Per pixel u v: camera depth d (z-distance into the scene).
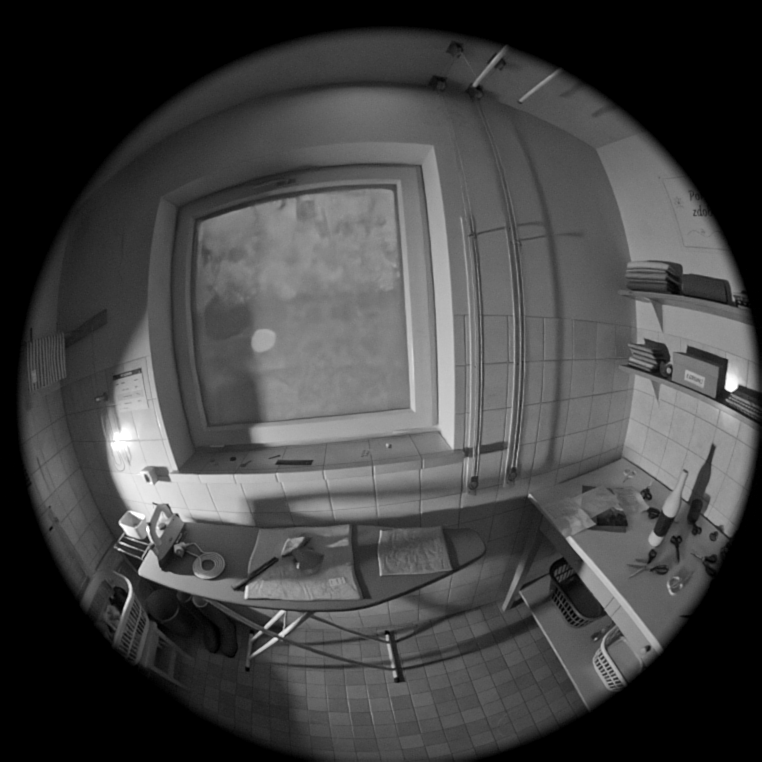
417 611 1.186
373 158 0.741
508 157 0.672
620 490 0.849
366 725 0.493
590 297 0.859
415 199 0.832
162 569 0.535
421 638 1.094
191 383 0.892
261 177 0.729
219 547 0.720
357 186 0.815
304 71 0.349
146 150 0.375
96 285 0.548
